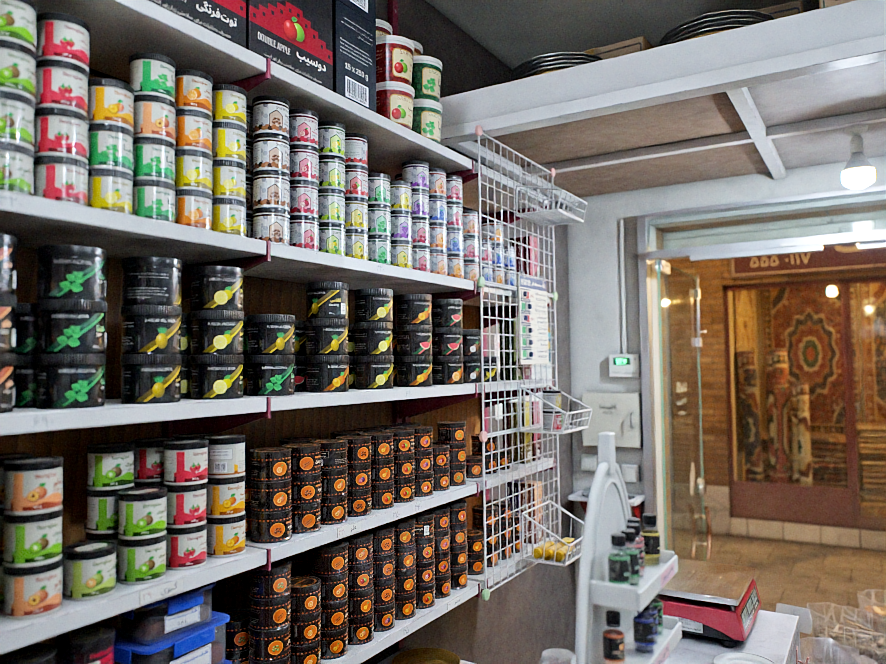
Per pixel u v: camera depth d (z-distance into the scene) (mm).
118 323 1467
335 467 1614
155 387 1220
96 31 1259
